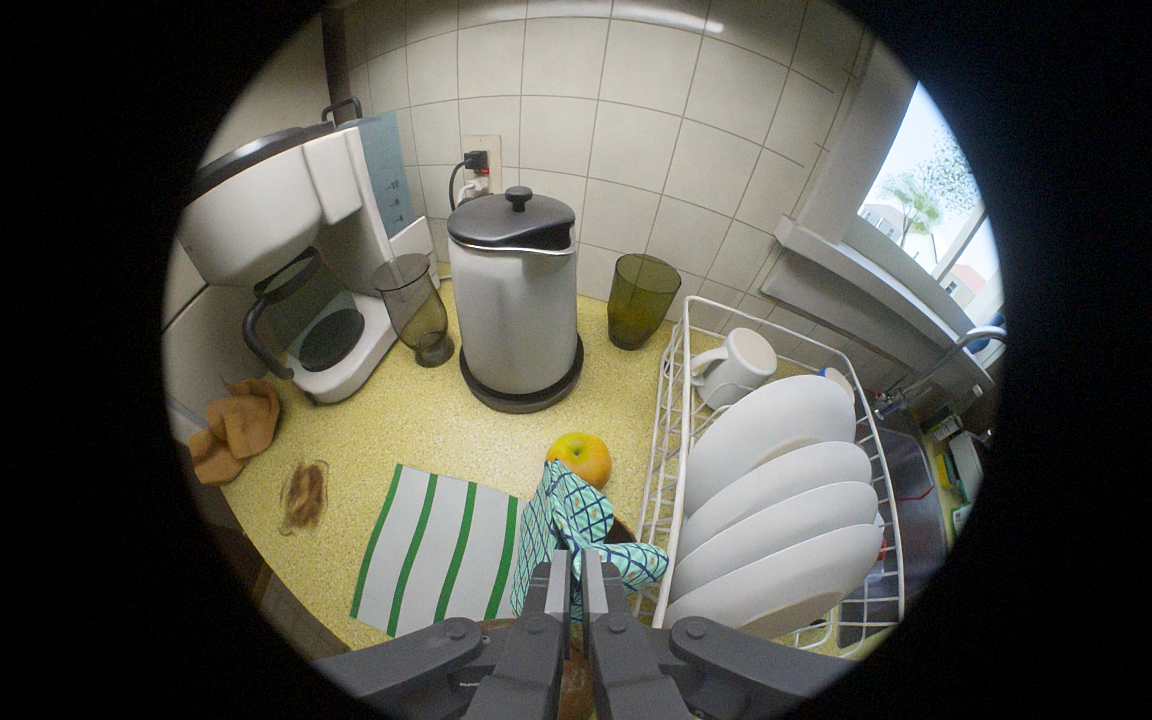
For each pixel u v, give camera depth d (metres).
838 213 0.224
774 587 0.086
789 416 0.159
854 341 0.351
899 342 0.294
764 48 0.135
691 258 0.366
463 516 0.223
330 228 0.259
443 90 0.247
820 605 0.080
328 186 0.171
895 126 0.110
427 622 0.138
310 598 0.105
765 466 0.133
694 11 0.130
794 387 0.162
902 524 0.261
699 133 0.238
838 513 0.096
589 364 0.380
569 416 0.322
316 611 0.098
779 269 0.318
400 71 0.219
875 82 0.091
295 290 0.188
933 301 0.259
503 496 0.244
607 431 0.314
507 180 0.348
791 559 0.088
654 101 0.225
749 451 0.170
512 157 0.319
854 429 0.158
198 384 0.133
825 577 0.077
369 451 0.243
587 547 0.086
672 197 0.309
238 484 0.139
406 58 0.203
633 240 0.374
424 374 0.330
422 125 0.292
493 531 0.218
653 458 0.272
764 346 0.281
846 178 0.189
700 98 0.206
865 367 0.377
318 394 0.239
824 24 0.079
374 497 0.210
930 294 0.256
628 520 0.243
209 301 0.146
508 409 0.304
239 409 0.165
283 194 0.121
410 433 0.272
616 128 0.262
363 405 0.280
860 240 0.285
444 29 0.174
